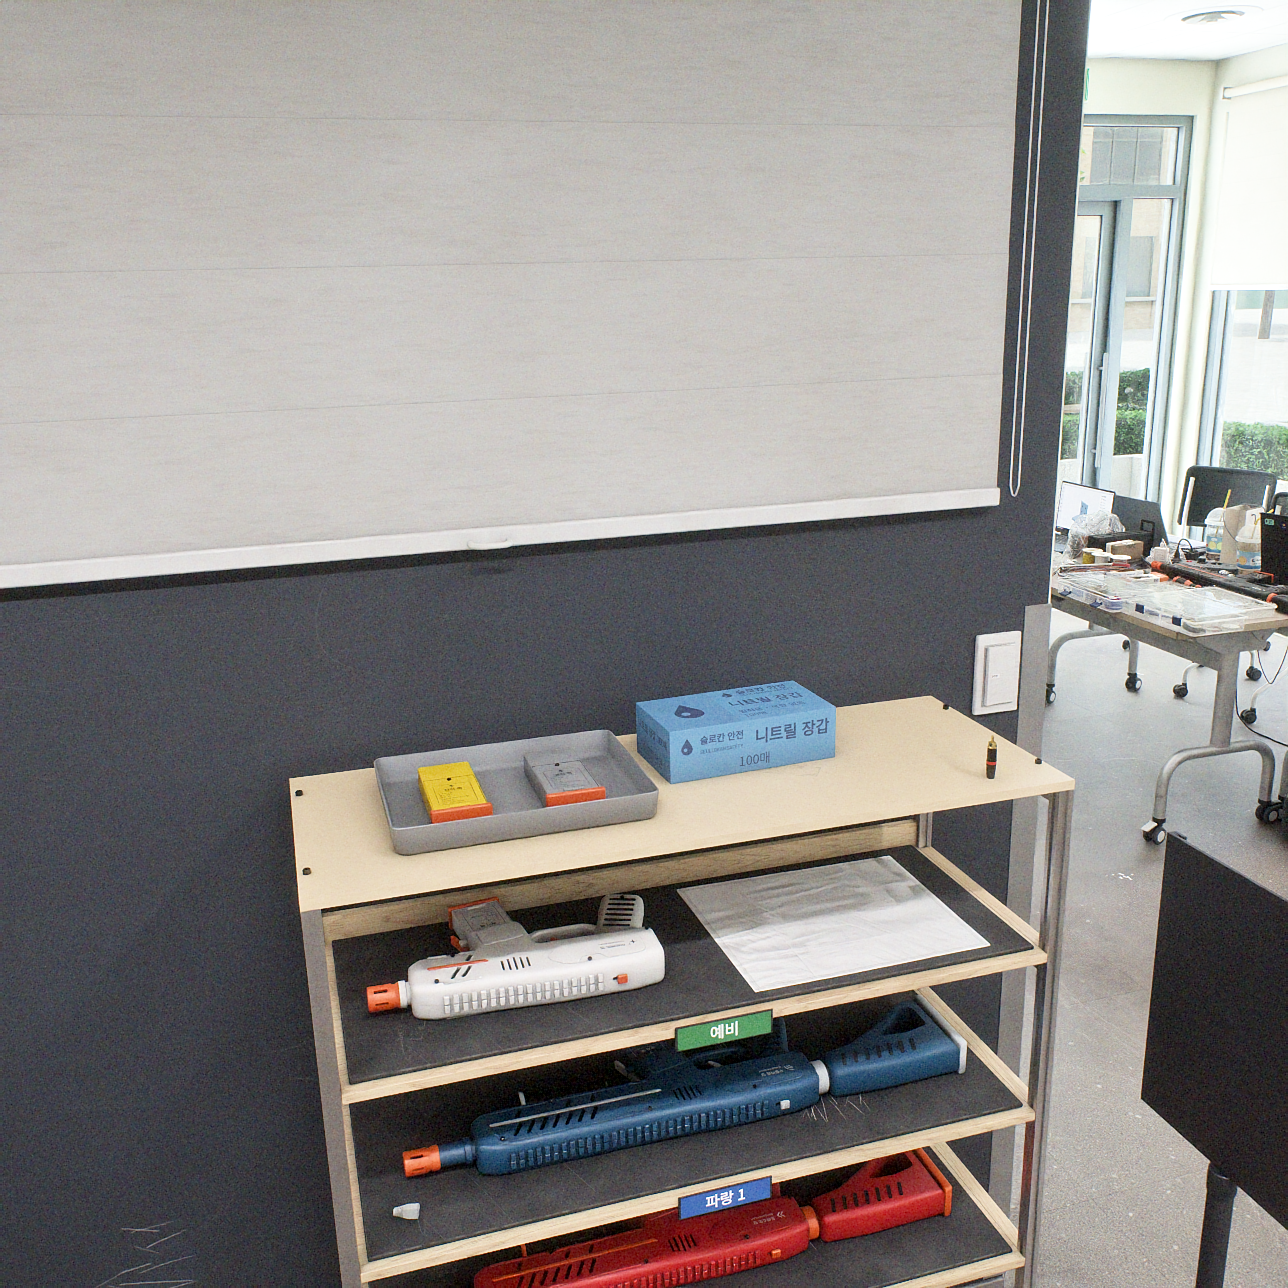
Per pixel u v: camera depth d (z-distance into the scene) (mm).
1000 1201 2127
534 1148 1490
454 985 1402
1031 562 1813
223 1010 1624
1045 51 1560
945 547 1764
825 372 1622
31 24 1270
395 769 1509
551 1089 1593
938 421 1687
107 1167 1633
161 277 1363
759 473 1630
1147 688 5476
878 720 1689
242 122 1348
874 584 1746
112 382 1375
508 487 1536
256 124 1353
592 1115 1586
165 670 1490
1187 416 6673
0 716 1449
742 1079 1587
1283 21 5279
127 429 1391
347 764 1587
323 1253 1763
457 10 1383
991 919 1604
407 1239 1398
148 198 1340
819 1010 1818
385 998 1404
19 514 1381
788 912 1632
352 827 1392
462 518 1529
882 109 1556
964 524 1763
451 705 1608
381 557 1532
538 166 1451
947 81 1571
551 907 1665
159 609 1470
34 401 1358
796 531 1689
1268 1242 2332
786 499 1651
